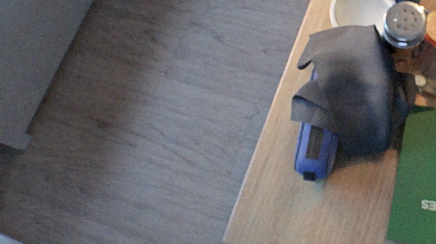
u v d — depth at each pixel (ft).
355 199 2.519
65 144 5.086
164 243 4.755
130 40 5.517
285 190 2.531
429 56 2.799
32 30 4.725
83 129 5.147
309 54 2.670
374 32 2.541
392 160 2.591
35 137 5.107
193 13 5.642
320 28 2.854
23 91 4.798
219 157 5.063
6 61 4.491
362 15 2.855
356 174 2.564
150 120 5.192
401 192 2.495
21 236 4.741
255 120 5.206
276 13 5.648
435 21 2.723
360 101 2.529
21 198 4.876
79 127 5.154
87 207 4.861
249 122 5.197
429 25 2.707
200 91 5.312
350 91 2.531
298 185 2.541
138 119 5.194
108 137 5.121
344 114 2.501
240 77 5.373
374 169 2.574
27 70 4.787
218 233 4.798
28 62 4.775
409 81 2.578
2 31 4.358
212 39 5.528
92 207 4.862
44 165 5.003
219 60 5.440
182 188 4.947
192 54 5.463
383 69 2.504
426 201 2.480
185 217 4.847
